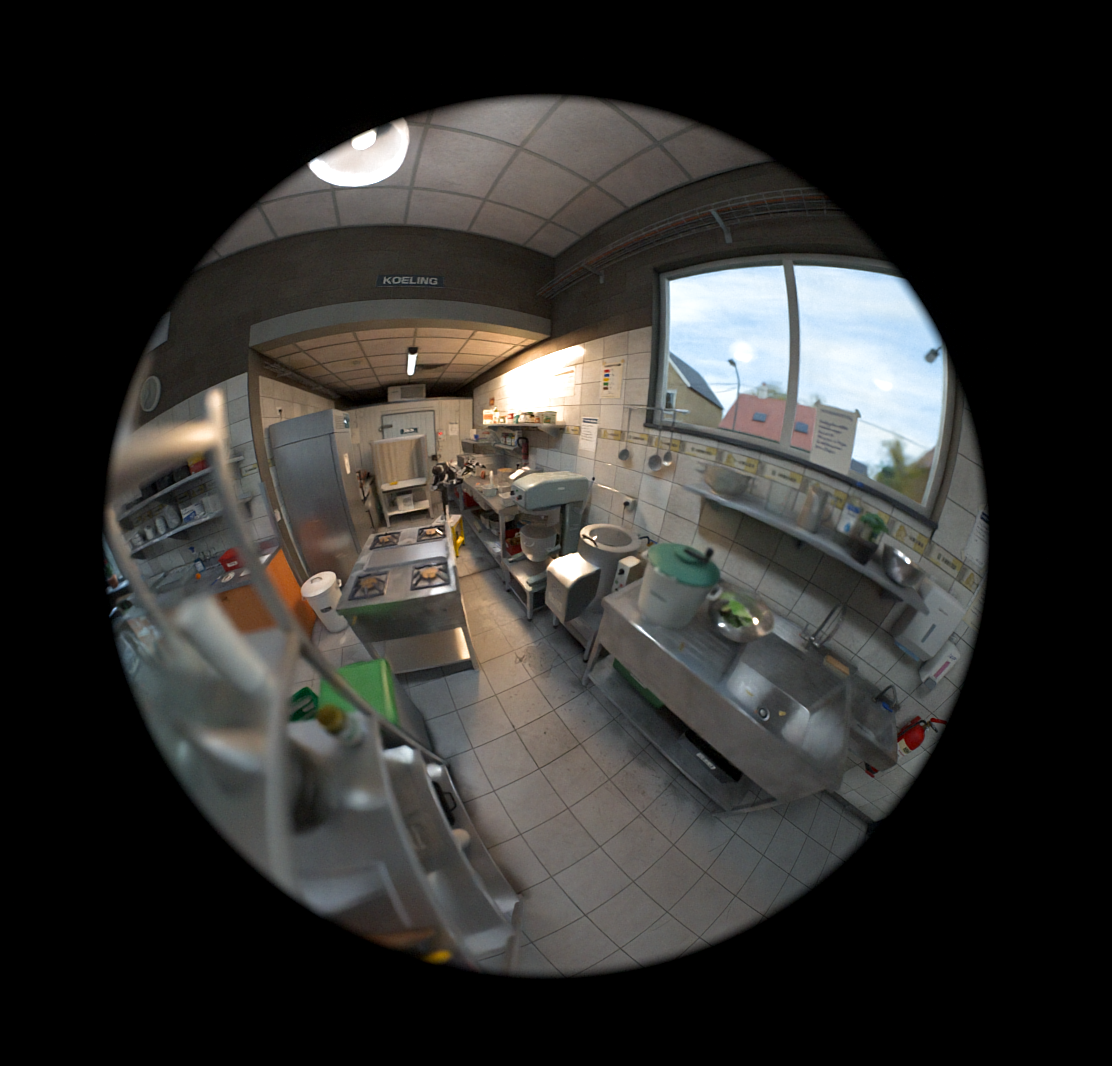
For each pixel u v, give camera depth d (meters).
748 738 0.464
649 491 1.519
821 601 0.632
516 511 2.257
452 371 3.289
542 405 2.348
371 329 1.193
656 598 0.888
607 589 1.470
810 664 0.594
